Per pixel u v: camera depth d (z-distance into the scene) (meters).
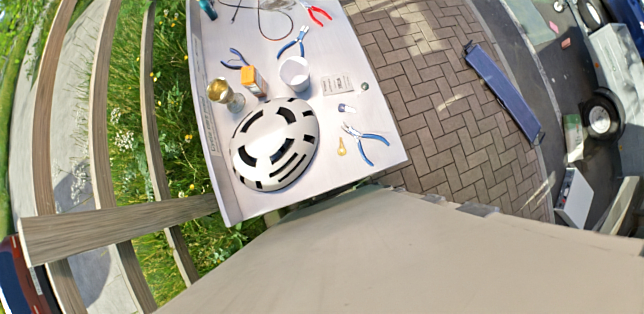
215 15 0.643
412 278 0.166
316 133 0.575
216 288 0.276
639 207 1.324
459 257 0.164
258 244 0.551
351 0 1.601
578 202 1.296
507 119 1.510
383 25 1.576
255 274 0.308
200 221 1.298
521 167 1.474
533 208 1.439
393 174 1.468
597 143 1.498
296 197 0.604
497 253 0.139
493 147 1.488
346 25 0.655
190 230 1.222
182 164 1.358
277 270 0.302
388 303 0.143
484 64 1.491
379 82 1.529
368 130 0.623
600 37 1.014
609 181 1.453
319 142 0.619
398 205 0.453
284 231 0.634
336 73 0.638
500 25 1.601
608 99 1.113
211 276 0.347
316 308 0.168
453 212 0.276
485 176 1.467
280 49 0.634
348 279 0.208
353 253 0.279
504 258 0.128
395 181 1.464
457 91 1.527
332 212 0.689
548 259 0.095
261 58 0.644
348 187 1.460
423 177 1.467
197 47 0.604
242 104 0.622
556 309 0.058
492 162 1.477
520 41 1.589
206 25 0.660
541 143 1.492
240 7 0.666
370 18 1.582
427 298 0.130
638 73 0.930
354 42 0.649
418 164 1.475
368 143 0.619
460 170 1.472
